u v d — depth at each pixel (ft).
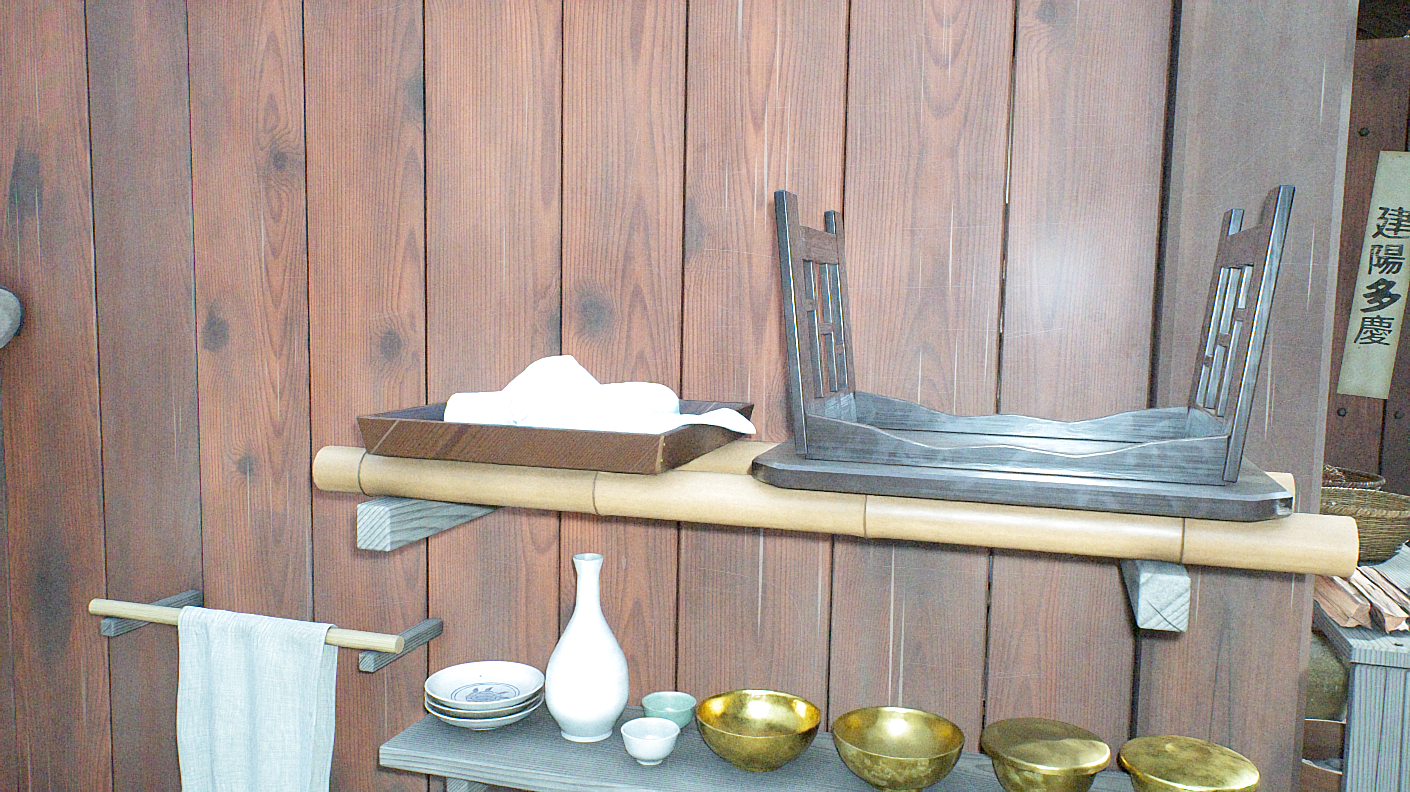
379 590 5.496
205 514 5.772
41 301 5.970
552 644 5.239
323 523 5.559
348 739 5.631
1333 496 5.834
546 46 4.976
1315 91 3.897
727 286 4.826
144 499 5.888
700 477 3.493
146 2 5.598
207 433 5.722
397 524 3.760
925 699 4.717
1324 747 5.833
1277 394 4.020
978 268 4.492
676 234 4.869
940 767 3.908
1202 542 3.030
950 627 4.657
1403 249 7.910
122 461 5.909
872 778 3.950
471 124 5.122
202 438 5.734
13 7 5.846
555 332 5.090
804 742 4.103
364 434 3.718
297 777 5.087
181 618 5.162
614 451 3.452
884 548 4.711
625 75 4.874
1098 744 3.890
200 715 5.211
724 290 4.832
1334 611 4.446
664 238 4.887
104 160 5.765
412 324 5.305
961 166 4.476
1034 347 4.465
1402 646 4.091
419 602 5.433
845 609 4.786
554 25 4.956
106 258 5.819
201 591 5.824
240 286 5.579
